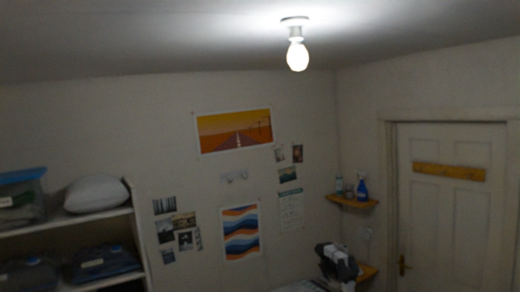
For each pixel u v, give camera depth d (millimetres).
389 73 2001
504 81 1391
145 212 1864
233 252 2152
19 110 1508
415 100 1863
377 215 2262
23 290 1280
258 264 2260
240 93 2098
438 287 1947
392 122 2098
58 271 1429
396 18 991
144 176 1848
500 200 1552
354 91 2297
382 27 1115
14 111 1497
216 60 1597
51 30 770
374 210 2276
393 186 2162
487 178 1605
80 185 1420
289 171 2322
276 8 833
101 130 1716
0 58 952
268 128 2210
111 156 1752
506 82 1384
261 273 2278
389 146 2116
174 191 1939
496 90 1432
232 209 2129
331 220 2554
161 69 1691
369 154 2259
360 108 2271
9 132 1493
